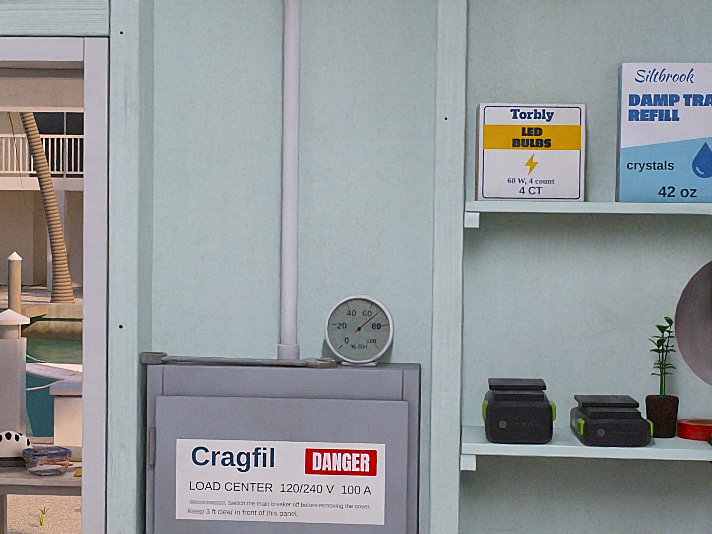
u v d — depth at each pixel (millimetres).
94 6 1789
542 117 1756
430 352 1861
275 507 1778
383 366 1813
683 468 1842
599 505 1851
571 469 1853
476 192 1791
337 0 1855
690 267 1832
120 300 1800
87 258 1801
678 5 1822
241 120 1870
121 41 1789
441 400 1774
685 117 1742
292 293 1833
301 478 1774
